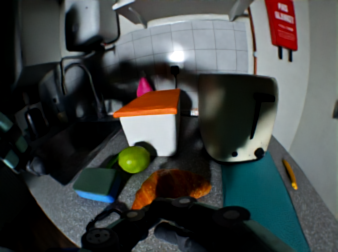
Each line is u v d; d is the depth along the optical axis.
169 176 0.160
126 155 0.212
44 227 0.486
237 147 0.192
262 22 0.275
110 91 0.623
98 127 0.624
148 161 0.230
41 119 0.505
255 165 0.193
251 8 0.256
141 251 0.094
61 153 0.528
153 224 0.083
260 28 0.296
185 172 0.182
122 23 0.431
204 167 0.231
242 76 0.147
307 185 0.095
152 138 0.259
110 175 0.196
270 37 0.298
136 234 0.062
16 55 0.268
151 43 0.458
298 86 0.343
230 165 0.216
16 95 0.616
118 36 0.470
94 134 0.659
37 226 0.451
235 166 0.210
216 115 0.194
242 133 0.179
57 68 0.633
